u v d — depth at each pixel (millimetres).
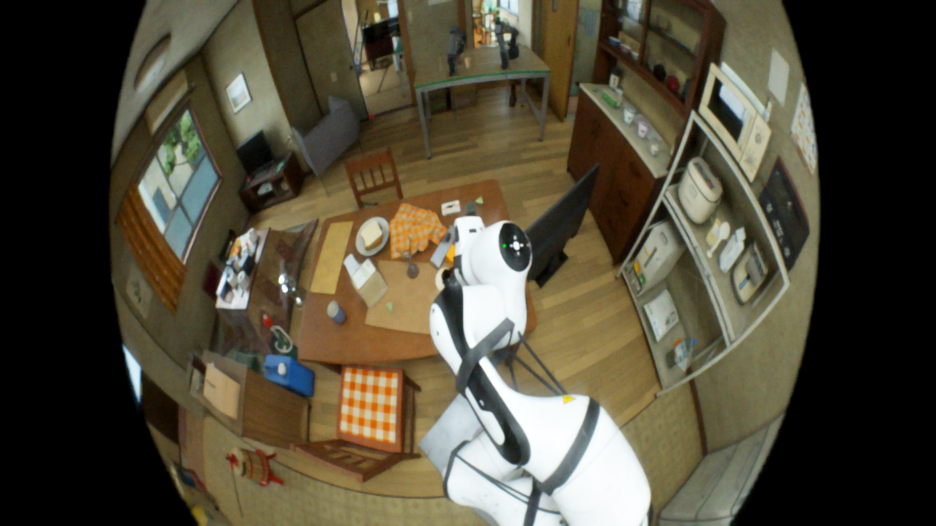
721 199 740
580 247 1824
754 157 309
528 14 3296
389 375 1012
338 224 1252
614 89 1678
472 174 2469
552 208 1292
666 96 942
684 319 1097
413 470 1016
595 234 1877
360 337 869
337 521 711
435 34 2939
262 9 1465
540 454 179
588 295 1571
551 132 2823
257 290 1448
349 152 3033
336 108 2267
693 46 731
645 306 1253
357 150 3028
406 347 843
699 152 907
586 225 1945
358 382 984
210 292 1417
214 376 488
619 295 1516
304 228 2226
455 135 2934
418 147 2865
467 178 2440
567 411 200
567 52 2402
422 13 2717
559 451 171
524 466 191
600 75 1704
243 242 1703
